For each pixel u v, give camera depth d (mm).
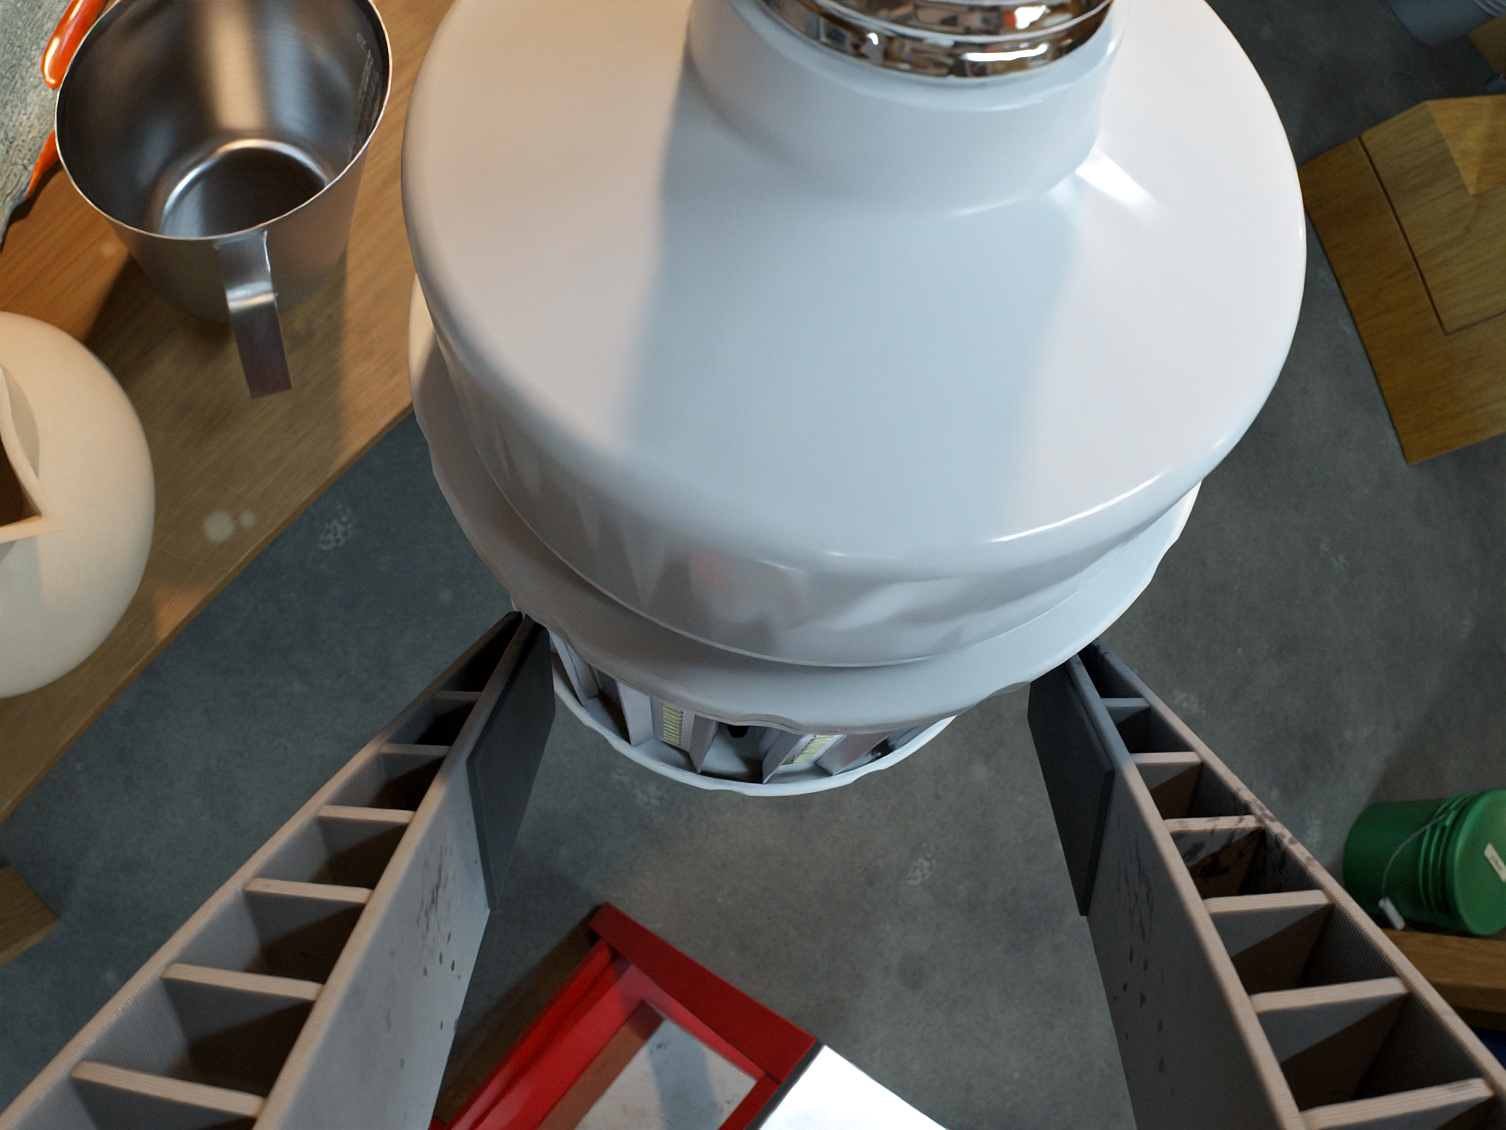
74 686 434
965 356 86
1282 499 1765
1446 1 1966
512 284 88
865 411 86
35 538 328
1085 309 87
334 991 79
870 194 83
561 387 87
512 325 88
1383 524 1837
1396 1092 76
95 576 355
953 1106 1470
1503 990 1188
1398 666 1809
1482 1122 65
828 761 201
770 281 85
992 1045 1498
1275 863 98
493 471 116
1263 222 95
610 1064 1149
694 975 951
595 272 87
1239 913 89
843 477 86
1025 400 87
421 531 1367
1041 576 96
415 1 516
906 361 85
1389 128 1653
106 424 358
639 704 168
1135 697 129
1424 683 1827
